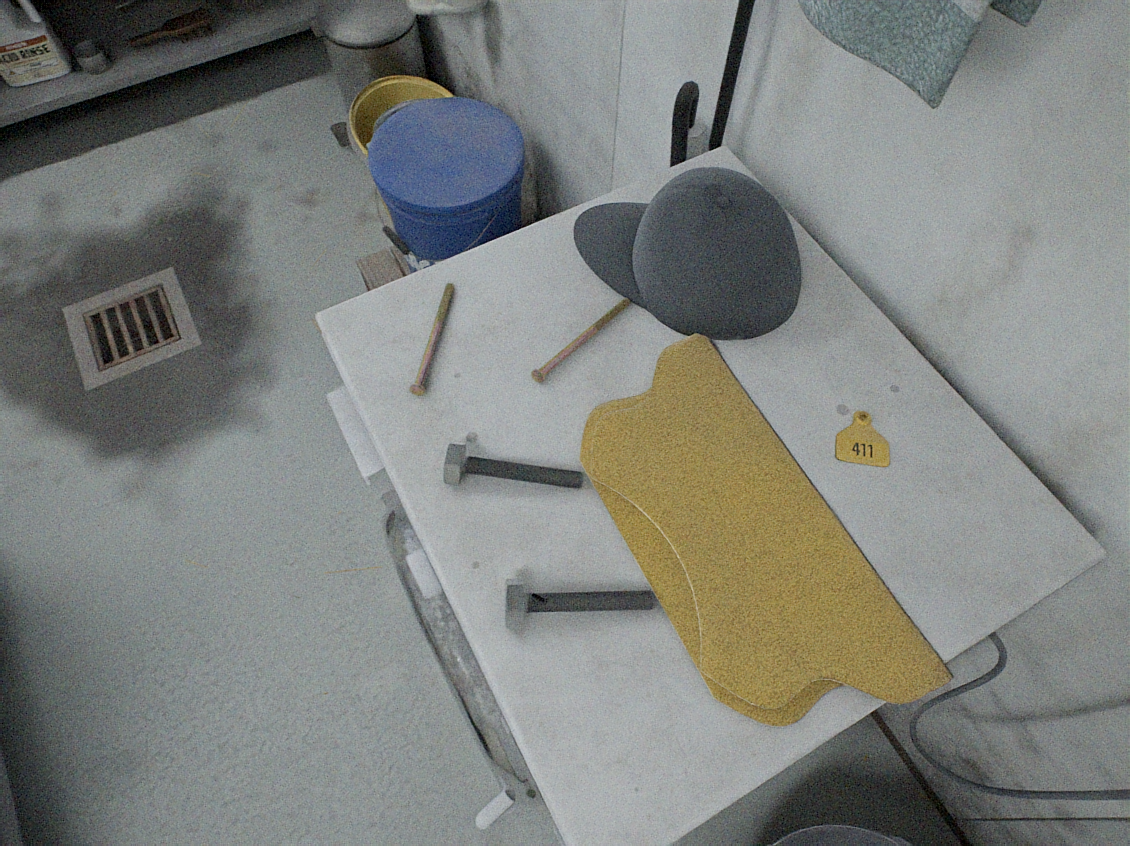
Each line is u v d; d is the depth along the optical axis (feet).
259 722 4.617
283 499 5.334
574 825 1.896
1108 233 1.995
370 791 4.430
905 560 2.227
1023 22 1.249
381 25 5.981
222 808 4.390
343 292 6.231
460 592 2.186
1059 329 2.254
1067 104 1.945
